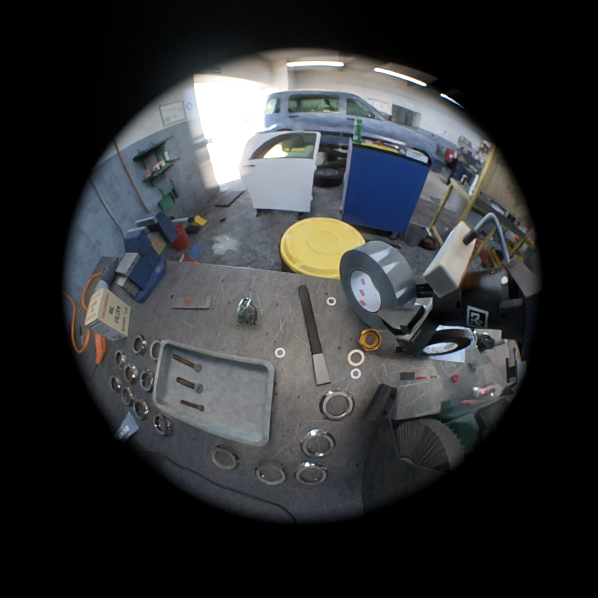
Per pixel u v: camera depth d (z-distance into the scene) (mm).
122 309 307
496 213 830
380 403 224
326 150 2445
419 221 1978
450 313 125
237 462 170
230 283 384
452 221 2078
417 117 3306
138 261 323
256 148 1654
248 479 156
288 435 217
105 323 223
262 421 229
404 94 2347
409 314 163
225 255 1663
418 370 263
